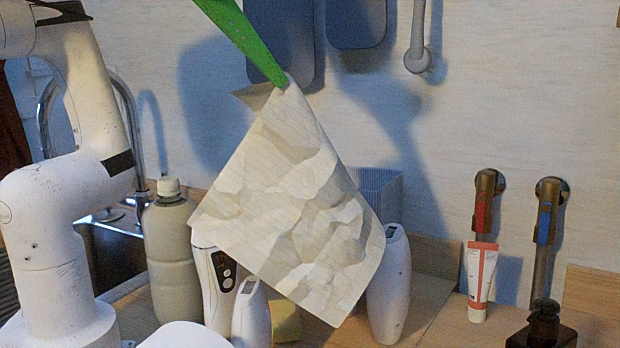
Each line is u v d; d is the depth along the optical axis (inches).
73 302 23.61
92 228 45.26
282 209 21.95
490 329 28.88
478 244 28.45
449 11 29.93
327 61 35.06
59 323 23.43
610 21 25.99
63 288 23.12
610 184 28.13
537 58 28.22
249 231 22.24
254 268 22.53
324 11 34.10
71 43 24.00
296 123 21.39
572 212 29.58
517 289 32.65
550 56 27.86
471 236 33.25
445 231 34.11
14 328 24.98
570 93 27.87
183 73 42.36
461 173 32.38
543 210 28.21
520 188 30.73
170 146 45.72
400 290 25.97
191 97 42.67
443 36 30.52
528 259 31.72
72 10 22.05
